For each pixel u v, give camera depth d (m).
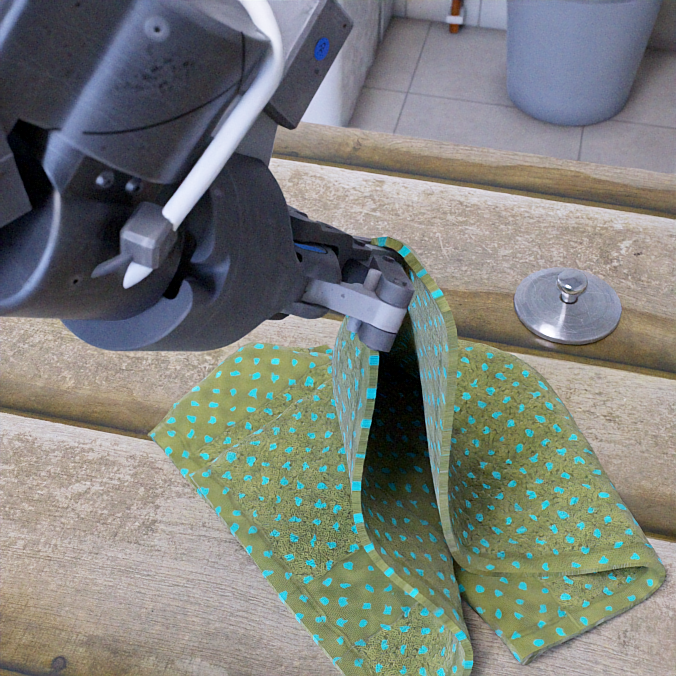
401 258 0.502
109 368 0.693
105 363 0.696
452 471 0.610
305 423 0.639
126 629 0.569
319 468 0.620
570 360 0.698
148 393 0.679
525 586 0.576
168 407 0.672
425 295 0.489
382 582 0.583
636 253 0.768
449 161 0.839
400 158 0.841
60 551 0.601
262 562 0.586
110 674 0.552
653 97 2.131
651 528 0.612
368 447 0.594
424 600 0.528
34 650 0.561
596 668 0.555
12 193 0.291
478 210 0.799
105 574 0.592
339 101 1.944
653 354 0.702
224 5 0.306
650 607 0.578
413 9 2.314
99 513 0.618
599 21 1.884
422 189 0.816
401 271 0.436
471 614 0.575
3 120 0.282
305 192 0.813
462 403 0.652
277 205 0.373
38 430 0.659
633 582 0.583
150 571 0.593
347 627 0.565
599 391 0.681
